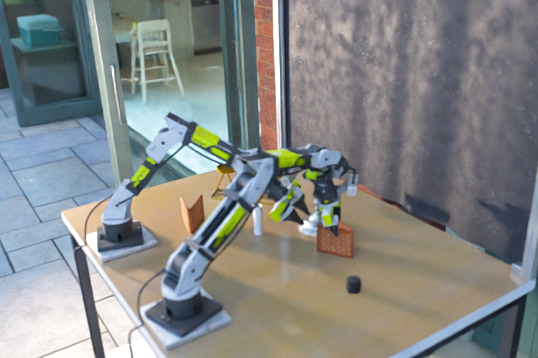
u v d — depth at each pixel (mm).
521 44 1445
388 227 1855
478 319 1462
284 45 2326
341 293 1533
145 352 2332
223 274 1639
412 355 1347
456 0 1580
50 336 2803
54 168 4829
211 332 1405
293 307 1485
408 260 1670
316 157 1565
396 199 2017
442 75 1682
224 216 1478
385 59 1872
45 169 4816
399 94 1865
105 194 4306
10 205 4191
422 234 1805
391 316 1436
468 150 1680
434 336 1373
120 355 2321
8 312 2995
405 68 1819
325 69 2154
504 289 1522
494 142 1587
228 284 1592
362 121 2061
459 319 1415
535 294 2309
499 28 1490
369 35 1916
